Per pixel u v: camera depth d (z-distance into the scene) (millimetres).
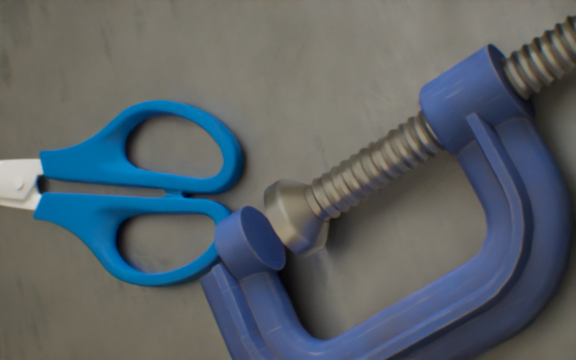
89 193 404
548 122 332
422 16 354
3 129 425
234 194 377
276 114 373
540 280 314
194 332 379
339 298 356
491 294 315
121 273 386
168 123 392
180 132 390
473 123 318
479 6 345
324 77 367
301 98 370
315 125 366
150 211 384
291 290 364
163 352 383
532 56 317
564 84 331
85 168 397
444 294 325
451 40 348
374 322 335
